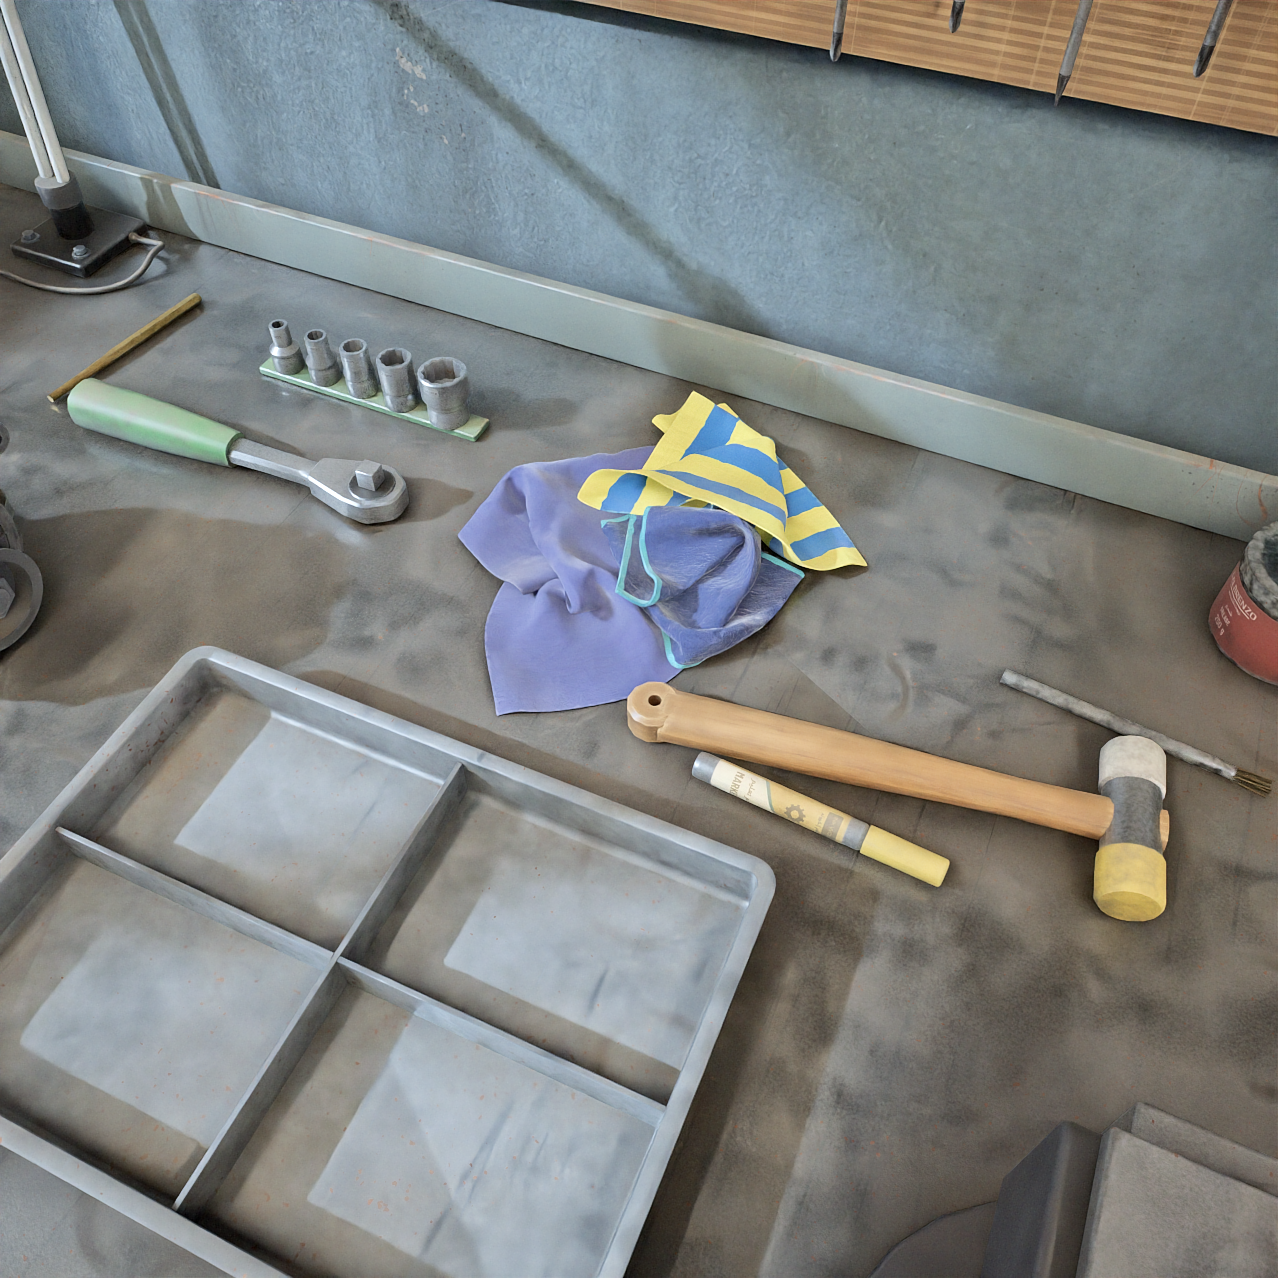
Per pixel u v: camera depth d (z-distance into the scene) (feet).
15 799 1.977
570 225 2.636
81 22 2.841
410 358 2.545
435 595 2.283
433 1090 1.645
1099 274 2.175
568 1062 1.584
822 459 2.546
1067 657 2.178
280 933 1.708
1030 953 1.792
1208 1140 1.276
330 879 1.863
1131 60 1.840
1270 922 1.826
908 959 1.786
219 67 2.752
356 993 1.738
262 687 2.024
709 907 1.830
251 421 2.633
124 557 2.352
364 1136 1.604
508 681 2.126
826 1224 1.542
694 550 2.296
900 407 2.506
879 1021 1.723
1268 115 1.812
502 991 1.740
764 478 2.421
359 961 1.764
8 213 3.225
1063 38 1.860
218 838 1.912
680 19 2.115
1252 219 1.986
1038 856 1.903
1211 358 2.199
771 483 2.417
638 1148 1.593
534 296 2.739
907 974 1.770
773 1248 1.524
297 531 2.401
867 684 2.137
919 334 2.442
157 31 2.755
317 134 2.770
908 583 2.303
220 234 3.070
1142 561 2.342
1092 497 2.465
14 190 3.307
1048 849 1.911
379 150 2.722
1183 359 2.225
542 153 2.527
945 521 2.418
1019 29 1.878
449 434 2.603
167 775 1.993
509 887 1.853
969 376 2.463
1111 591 2.288
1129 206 2.060
